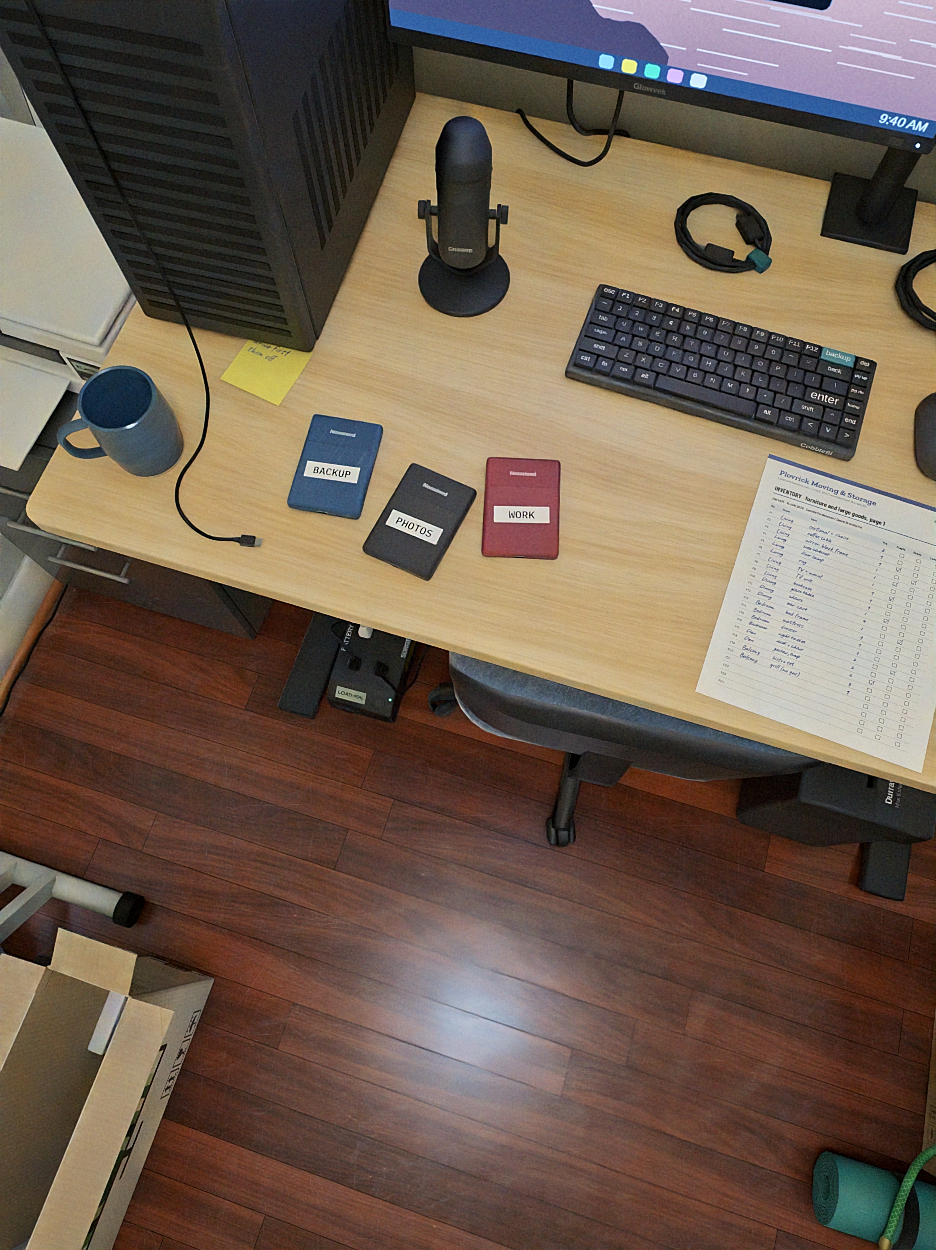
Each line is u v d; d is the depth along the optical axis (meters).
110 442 0.804
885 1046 1.512
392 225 0.984
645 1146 1.465
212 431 0.892
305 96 0.730
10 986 1.181
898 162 0.890
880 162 0.915
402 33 0.820
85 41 0.613
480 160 0.792
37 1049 1.237
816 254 0.961
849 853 1.626
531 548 0.825
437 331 0.932
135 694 1.752
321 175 0.807
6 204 1.086
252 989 1.558
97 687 1.758
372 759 1.699
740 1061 1.507
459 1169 1.457
